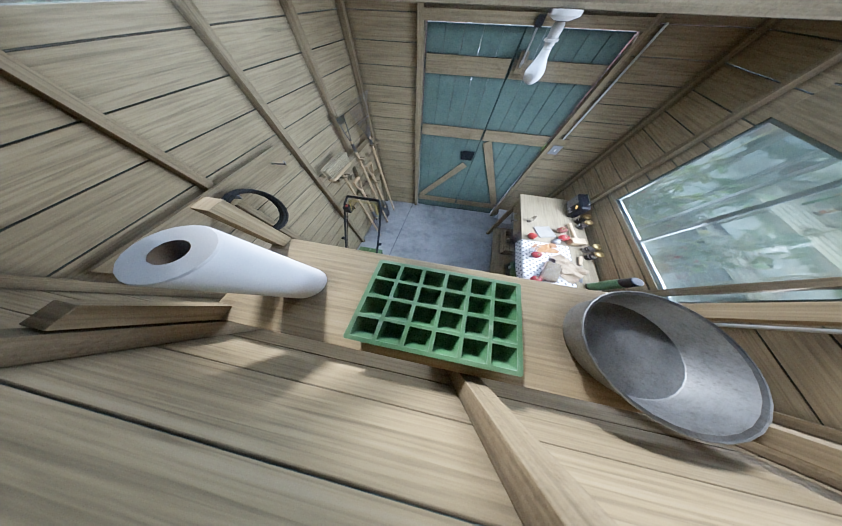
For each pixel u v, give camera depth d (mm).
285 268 265
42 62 371
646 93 1090
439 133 1583
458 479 146
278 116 854
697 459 247
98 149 456
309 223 1279
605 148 1440
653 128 1165
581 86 1125
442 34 1025
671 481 193
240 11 626
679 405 273
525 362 316
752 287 624
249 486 113
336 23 1004
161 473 111
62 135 410
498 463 159
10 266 399
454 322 342
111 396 161
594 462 199
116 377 186
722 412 251
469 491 138
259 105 739
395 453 159
